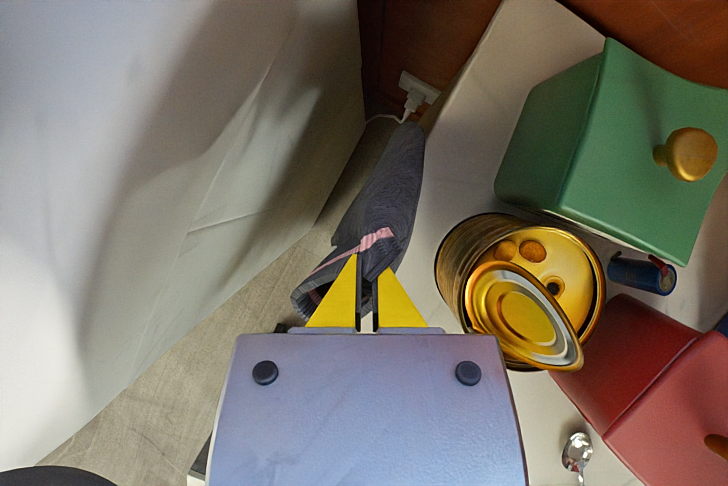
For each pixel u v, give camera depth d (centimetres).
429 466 8.1
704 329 27.3
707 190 15.6
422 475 7.9
